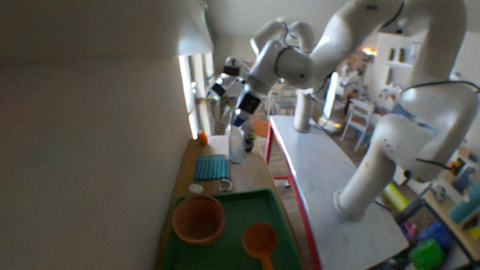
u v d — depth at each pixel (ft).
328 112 7.486
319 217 0.977
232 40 12.757
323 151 1.829
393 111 4.197
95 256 0.308
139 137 0.946
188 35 0.611
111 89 0.625
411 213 0.891
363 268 0.477
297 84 0.768
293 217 3.415
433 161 0.250
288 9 5.323
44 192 0.189
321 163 1.607
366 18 0.396
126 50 0.596
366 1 0.347
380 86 5.163
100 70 0.513
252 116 10.325
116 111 0.683
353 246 0.657
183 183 1.596
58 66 0.254
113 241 0.458
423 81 0.311
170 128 1.643
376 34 4.932
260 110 11.480
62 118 0.307
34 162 0.171
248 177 1.672
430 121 0.308
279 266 0.751
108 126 0.609
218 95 2.127
